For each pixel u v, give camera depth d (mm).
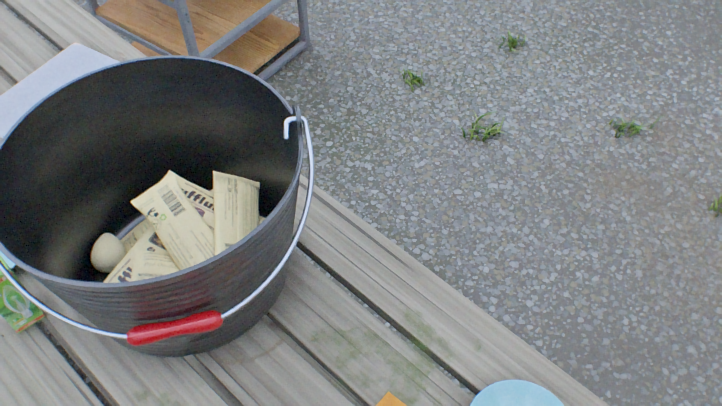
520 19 2491
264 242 692
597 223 1896
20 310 824
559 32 2438
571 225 1894
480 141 2106
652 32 2426
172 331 694
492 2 2560
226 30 2073
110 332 692
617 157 2051
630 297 1745
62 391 796
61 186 831
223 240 804
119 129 865
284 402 782
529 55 2361
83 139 840
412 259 903
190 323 695
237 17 2114
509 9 2531
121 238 930
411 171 2034
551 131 2126
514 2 2557
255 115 838
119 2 2177
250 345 828
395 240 1875
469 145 2096
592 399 776
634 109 2180
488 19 2495
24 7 1282
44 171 803
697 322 1695
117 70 820
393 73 2317
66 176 836
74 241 857
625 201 1943
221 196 838
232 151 904
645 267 1801
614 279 1780
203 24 2095
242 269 691
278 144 825
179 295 663
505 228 1892
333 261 904
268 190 903
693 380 1599
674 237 1860
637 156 2052
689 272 1788
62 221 836
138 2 2175
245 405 782
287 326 844
